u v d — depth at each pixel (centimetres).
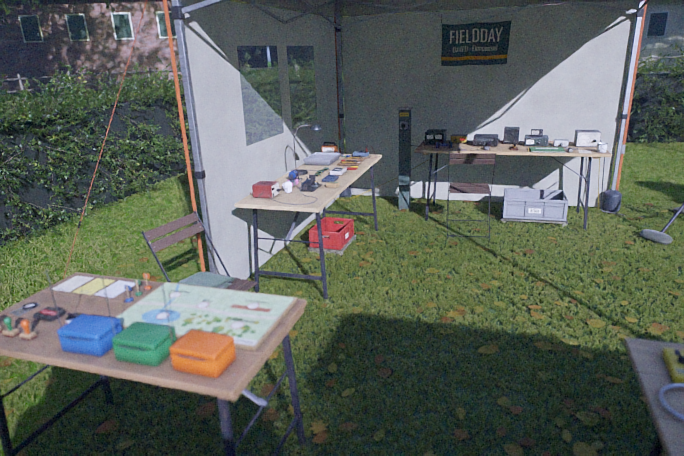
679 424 131.6
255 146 398.6
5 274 423.0
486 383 266.4
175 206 594.3
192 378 157.9
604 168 526.6
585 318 328.2
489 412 247.8
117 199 643.2
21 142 481.3
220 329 182.7
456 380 272.6
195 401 261.9
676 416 132.7
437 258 431.7
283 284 393.8
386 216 545.7
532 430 235.2
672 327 311.9
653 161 725.4
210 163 337.5
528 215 503.6
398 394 263.2
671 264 400.2
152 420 248.1
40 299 214.5
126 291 219.0
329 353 298.4
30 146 516.9
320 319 334.3
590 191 538.3
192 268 425.2
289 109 454.1
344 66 572.5
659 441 173.7
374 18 538.8
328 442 228.6
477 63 524.2
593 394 257.7
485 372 275.3
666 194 579.4
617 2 474.7
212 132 337.3
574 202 546.5
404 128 527.2
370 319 336.9
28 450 231.7
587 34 490.6
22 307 205.7
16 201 500.6
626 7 473.9
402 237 473.8
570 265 404.6
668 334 302.8
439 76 545.1
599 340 303.7
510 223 506.7
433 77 547.4
